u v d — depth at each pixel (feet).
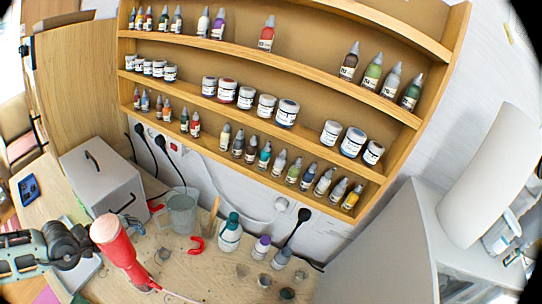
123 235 0.877
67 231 0.774
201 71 1.531
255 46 1.265
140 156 2.643
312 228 1.916
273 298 1.640
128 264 0.965
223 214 2.409
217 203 1.943
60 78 1.184
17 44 2.315
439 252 0.616
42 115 1.128
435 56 0.691
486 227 0.526
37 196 1.506
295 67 1.016
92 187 1.275
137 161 2.761
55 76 1.118
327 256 2.046
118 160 1.591
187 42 1.183
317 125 1.376
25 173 1.631
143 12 1.429
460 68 0.752
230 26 1.249
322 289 1.598
